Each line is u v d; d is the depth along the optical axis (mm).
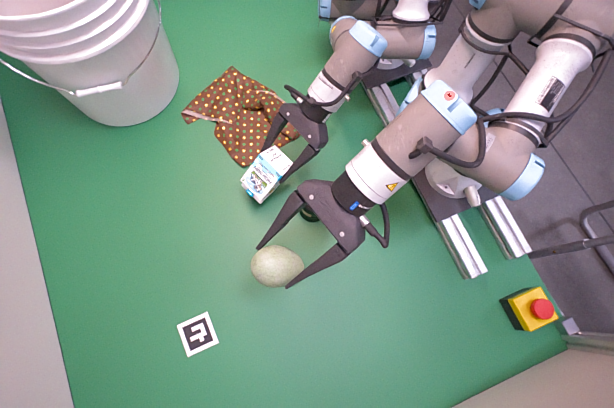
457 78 590
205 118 898
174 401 729
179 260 805
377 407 739
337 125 907
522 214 1607
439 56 1815
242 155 874
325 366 757
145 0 654
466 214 856
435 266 821
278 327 774
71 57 616
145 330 763
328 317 783
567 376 674
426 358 767
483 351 775
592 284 1534
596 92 1789
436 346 775
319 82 613
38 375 661
